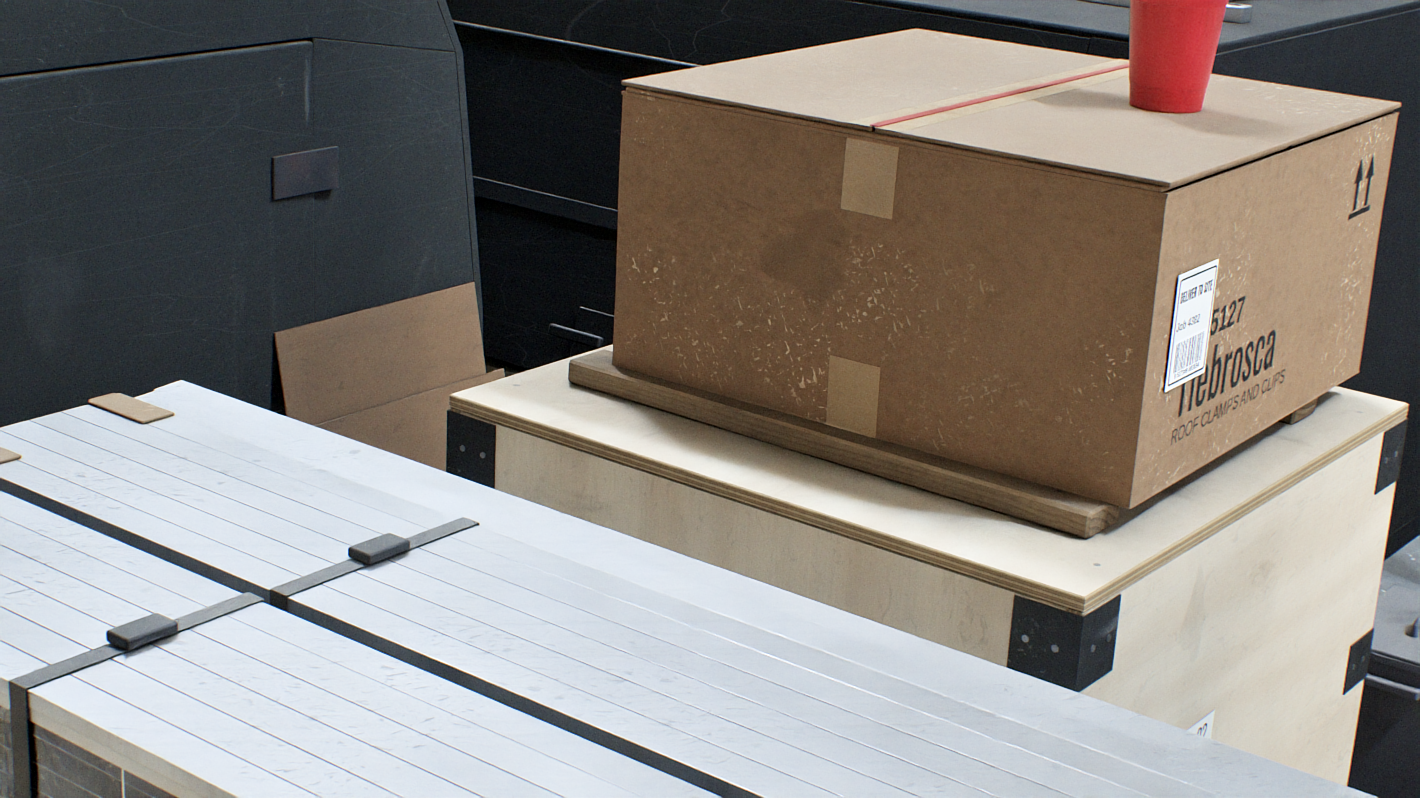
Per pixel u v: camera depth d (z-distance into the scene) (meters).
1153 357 1.587
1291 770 1.258
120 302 2.367
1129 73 1.818
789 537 1.660
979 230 1.637
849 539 1.625
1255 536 1.744
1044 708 1.318
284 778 1.186
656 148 1.804
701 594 1.457
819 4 3.009
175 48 2.354
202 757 1.204
